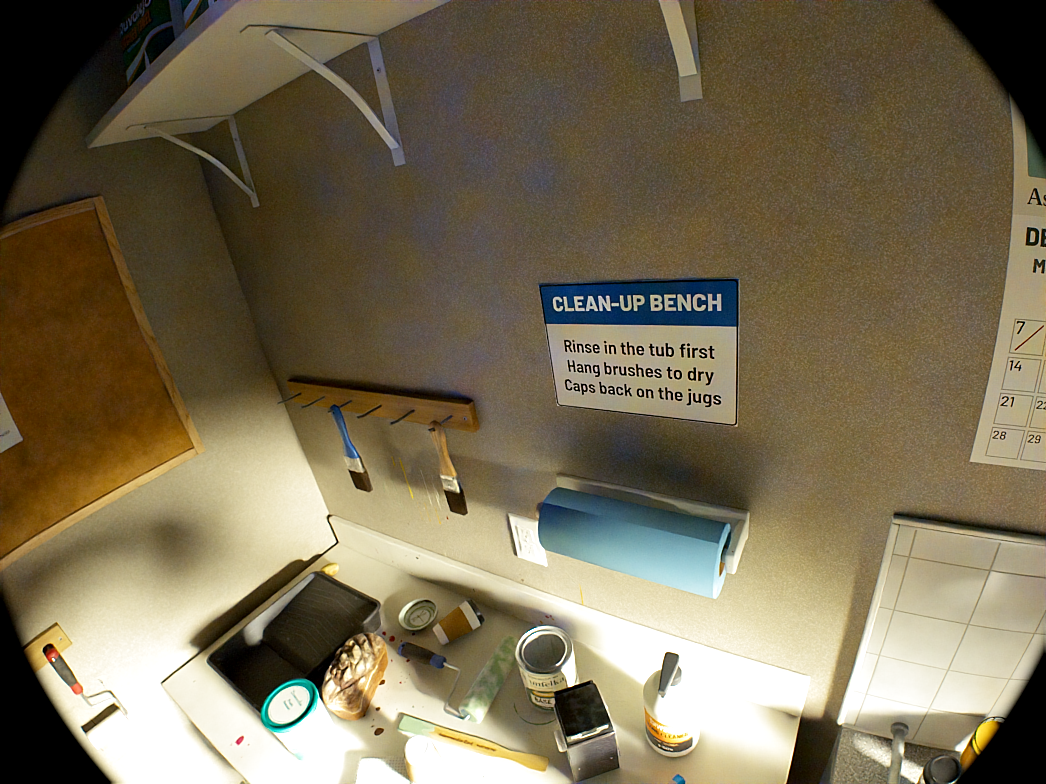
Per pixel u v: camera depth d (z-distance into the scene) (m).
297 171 0.884
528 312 0.749
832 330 0.538
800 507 0.652
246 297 1.175
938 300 0.466
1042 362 0.428
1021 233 0.396
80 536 0.910
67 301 0.850
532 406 0.830
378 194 0.804
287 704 0.837
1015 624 0.535
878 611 0.641
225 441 1.176
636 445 0.752
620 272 0.643
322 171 0.849
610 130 0.570
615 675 0.943
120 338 0.944
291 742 0.812
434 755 0.747
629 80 0.533
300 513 1.374
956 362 0.480
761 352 0.592
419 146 0.720
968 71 0.363
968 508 0.530
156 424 1.023
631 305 0.654
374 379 1.035
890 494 0.577
